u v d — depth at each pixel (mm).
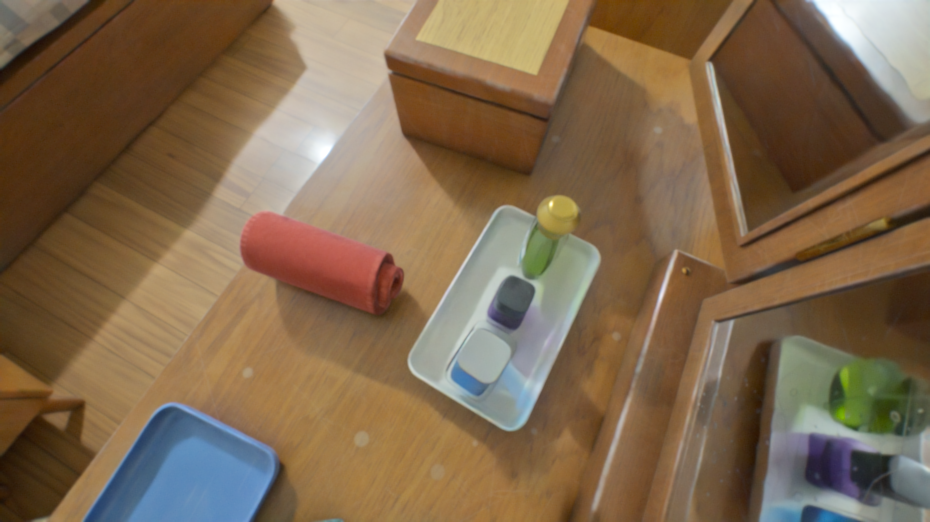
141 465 302
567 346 340
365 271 305
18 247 1163
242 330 345
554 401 323
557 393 326
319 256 309
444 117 370
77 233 1214
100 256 1185
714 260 371
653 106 442
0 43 910
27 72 1016
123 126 1283
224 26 1451
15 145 1056
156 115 1365
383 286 311
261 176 1293
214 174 1296
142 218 1234
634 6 605
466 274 359
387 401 323
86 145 1209
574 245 367
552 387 327
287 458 307
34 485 956
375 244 377
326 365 334
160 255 1186
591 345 341
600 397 325
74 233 1214
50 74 1059
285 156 1324
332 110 1399
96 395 1035
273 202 1256
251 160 1317
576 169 409
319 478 302
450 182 403
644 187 401
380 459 307
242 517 290
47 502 943
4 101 1000
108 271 1167
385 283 311
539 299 354
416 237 380
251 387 327
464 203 394
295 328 346
